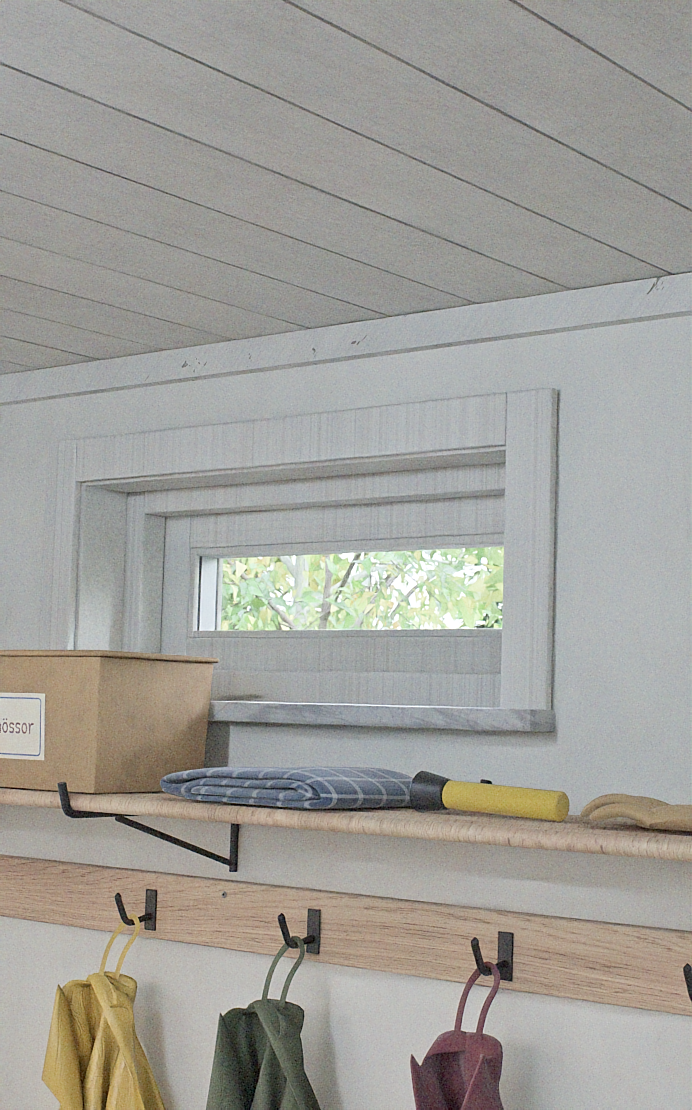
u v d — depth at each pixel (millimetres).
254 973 2059
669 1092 1714
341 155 1423
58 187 1533
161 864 2168
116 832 2222
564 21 1135
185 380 2206
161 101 1309
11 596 2388
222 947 2062
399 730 1957
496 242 1671
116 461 2257
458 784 1697
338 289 1874
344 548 2194
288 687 2167
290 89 1276
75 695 1930
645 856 1447
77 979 2243
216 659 2059
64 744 1937
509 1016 1835
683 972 1624
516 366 1901
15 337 2170
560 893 1810
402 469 2071
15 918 2326
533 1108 1807
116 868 2186
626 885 1763
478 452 1922
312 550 2228
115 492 2355
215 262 1775
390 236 1659
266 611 13535
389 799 1761
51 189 1540
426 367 1978
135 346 2203
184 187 1522
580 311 1833
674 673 1750
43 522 2360
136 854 2196
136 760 1958
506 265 1754
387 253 1721
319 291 1886
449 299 1905
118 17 1151
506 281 1818
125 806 1825
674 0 1097
